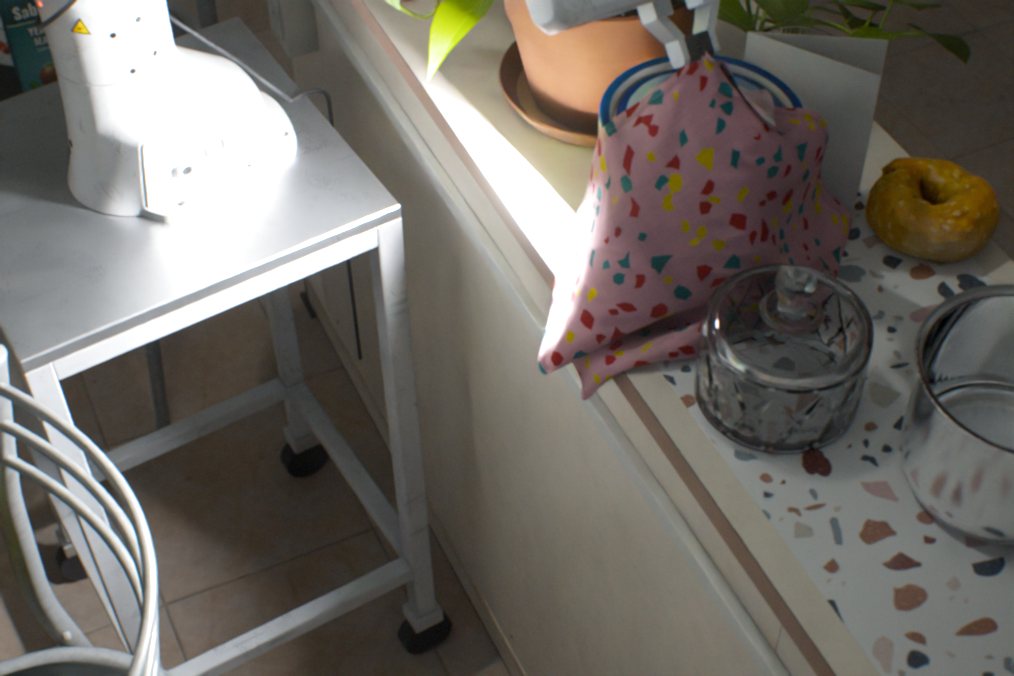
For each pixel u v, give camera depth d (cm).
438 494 191.8
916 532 97.4
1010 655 90.6
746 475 101.0
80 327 126.1
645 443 115.3
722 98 99.0
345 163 141.1
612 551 131.9
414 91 134.8
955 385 104.1
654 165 101.8
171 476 213.2
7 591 198.9
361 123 166.0
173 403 223.0
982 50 285.8
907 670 90.0
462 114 128.9
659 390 106.5
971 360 102.6
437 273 156.4
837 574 95.2
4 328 126.1
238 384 225.6
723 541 106.9
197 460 215.2
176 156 134.4
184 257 132.1
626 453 117.2
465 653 192.5
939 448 93.1
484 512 171.7
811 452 102.3
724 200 101.8
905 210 113.6
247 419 220.7
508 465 155.1
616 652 140.9
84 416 221.2
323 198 137.5
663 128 100.9
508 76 130.5
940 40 128.9
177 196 136.6
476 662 191.6
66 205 137.3
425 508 170.6
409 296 171.3
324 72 174.8
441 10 114.0
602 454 125.8
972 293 97.7
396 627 195.3
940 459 93.5
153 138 131.3
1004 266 115.3
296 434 205.4
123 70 126.5
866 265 115.3
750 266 104.8
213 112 134.7
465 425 166.6
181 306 129.6
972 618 92.6
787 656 102.6
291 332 191.7
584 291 107.8
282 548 204.3
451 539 193.5
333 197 137.6
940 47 286.4
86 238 134.0
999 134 267.3
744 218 102.8
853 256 116.0
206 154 136.9
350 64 162.1
